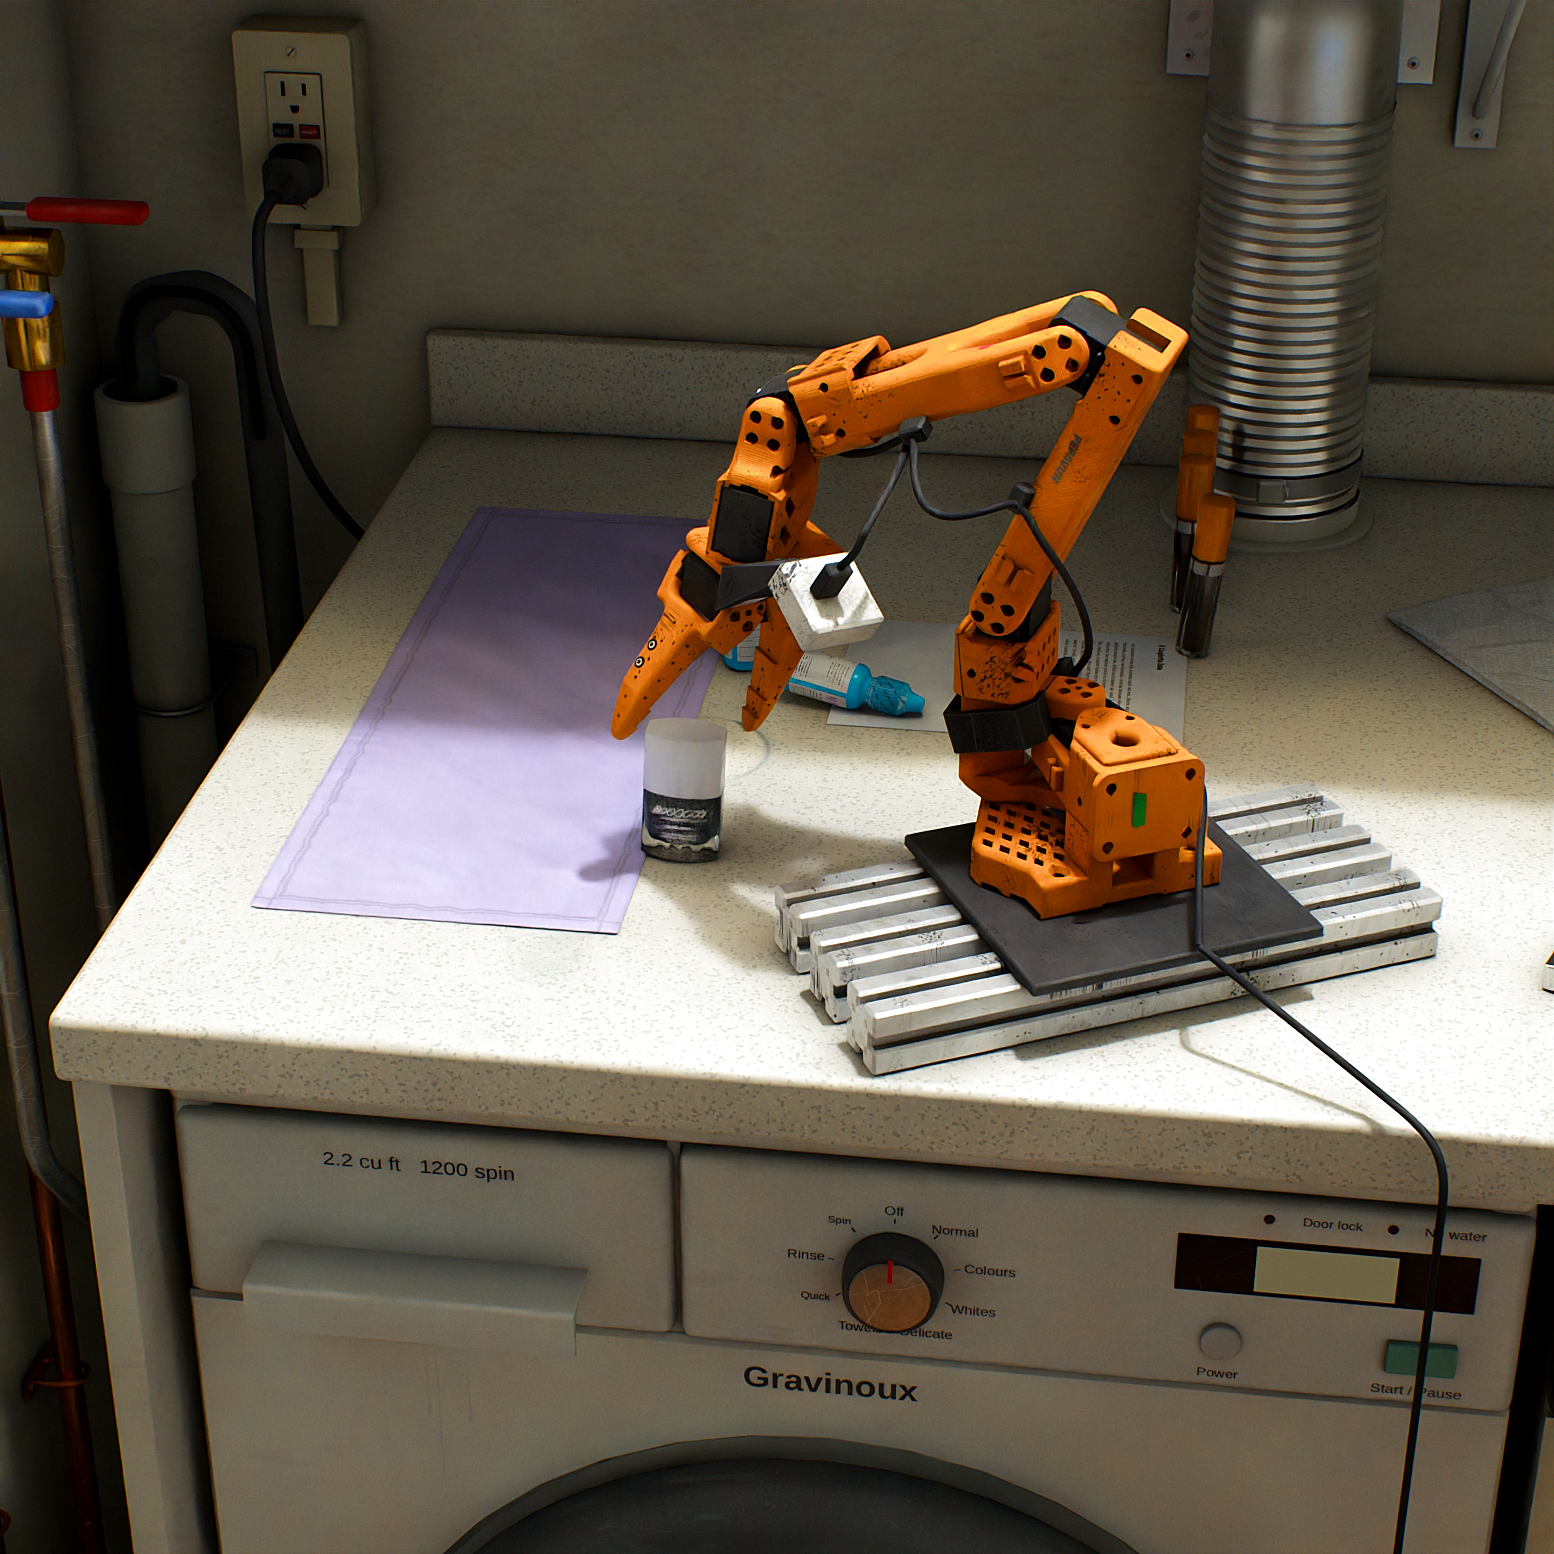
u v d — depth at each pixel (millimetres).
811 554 1343
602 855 1411
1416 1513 1362
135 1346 1383
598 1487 1411
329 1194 1358
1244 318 1668
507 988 1311
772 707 1393
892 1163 1316
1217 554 1567
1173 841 1286
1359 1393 1329
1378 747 1509
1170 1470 1371
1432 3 1689
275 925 1357
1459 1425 1336
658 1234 1342
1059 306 1262
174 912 1367
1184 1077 1251
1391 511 1770
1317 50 1590
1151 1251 1309
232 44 1806
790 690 1544
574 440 1865
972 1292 1333
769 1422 1391
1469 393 1779
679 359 1839
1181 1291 1317
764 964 1329
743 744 1511
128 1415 1404
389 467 1922
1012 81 1750
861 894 1322
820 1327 1354
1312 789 1407
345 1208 1360
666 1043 1273
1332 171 1621
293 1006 1298
